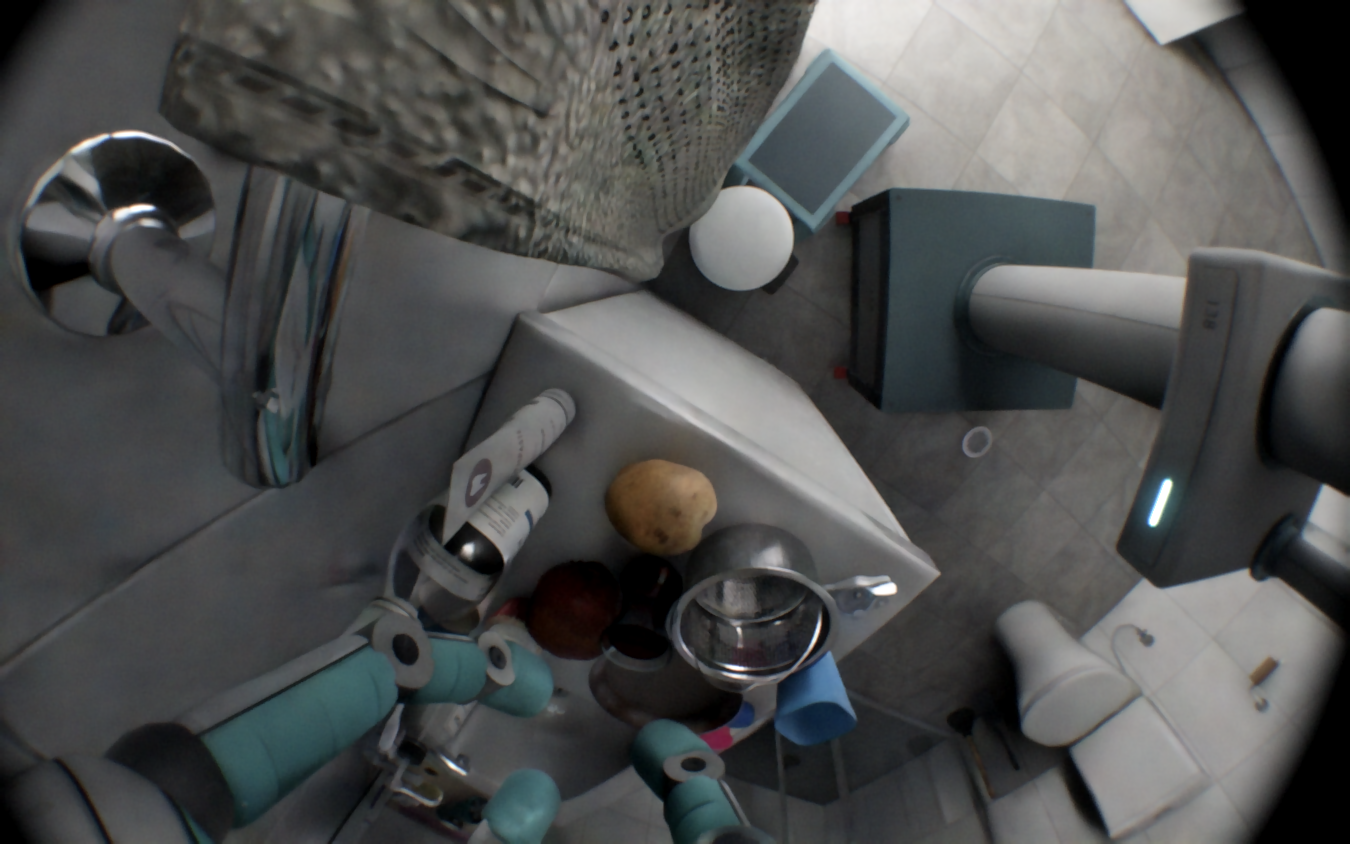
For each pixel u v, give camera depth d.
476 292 0.248
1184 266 0.735
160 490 0.096
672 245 1.008
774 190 0.796
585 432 0.356
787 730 0.325
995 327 0.622
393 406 0.229
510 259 0.265
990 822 1.112
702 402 0.402
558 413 0.312
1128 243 0.777
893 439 1.137
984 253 0.671
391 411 0.229
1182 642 0.835
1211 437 0.202
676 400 0.351
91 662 0.077
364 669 0.078
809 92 0.704
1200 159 0.601
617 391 0.337
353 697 0.071
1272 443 0.166
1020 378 0.737
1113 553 1.102
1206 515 0.213
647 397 0.335
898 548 0.345
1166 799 0.548
